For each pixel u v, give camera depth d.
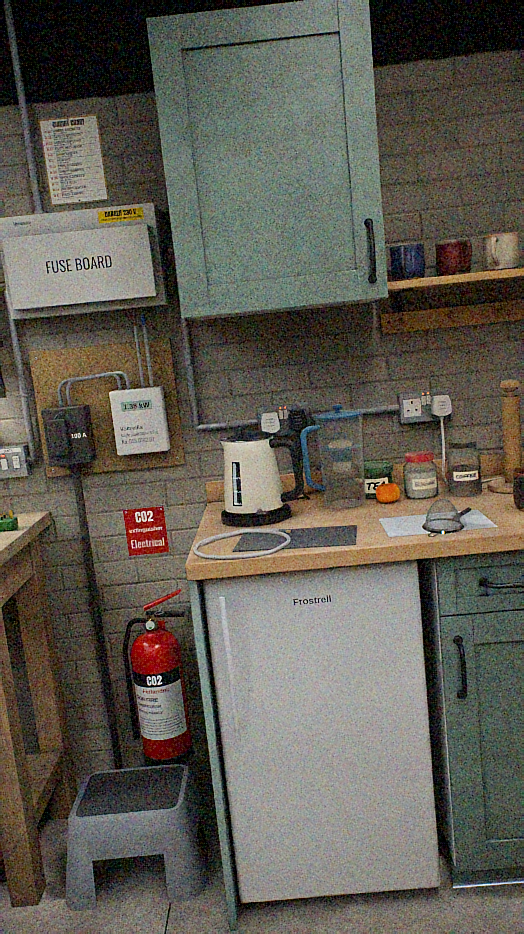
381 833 1.798
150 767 2.128
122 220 2.022
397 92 2.043
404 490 2.126
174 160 1.780
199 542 1.770
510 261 1.955
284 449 2.214
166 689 2.173
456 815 1.773
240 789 1.780
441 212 2.096
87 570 2.234
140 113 2.055
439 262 1.994
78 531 2.261
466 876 1.873
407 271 1.965
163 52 1.740
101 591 2.294
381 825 1.794
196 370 2.175
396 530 1.729
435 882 1.819
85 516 2.207
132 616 2.307
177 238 1.811
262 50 1.745
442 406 2.116
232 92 1.761
